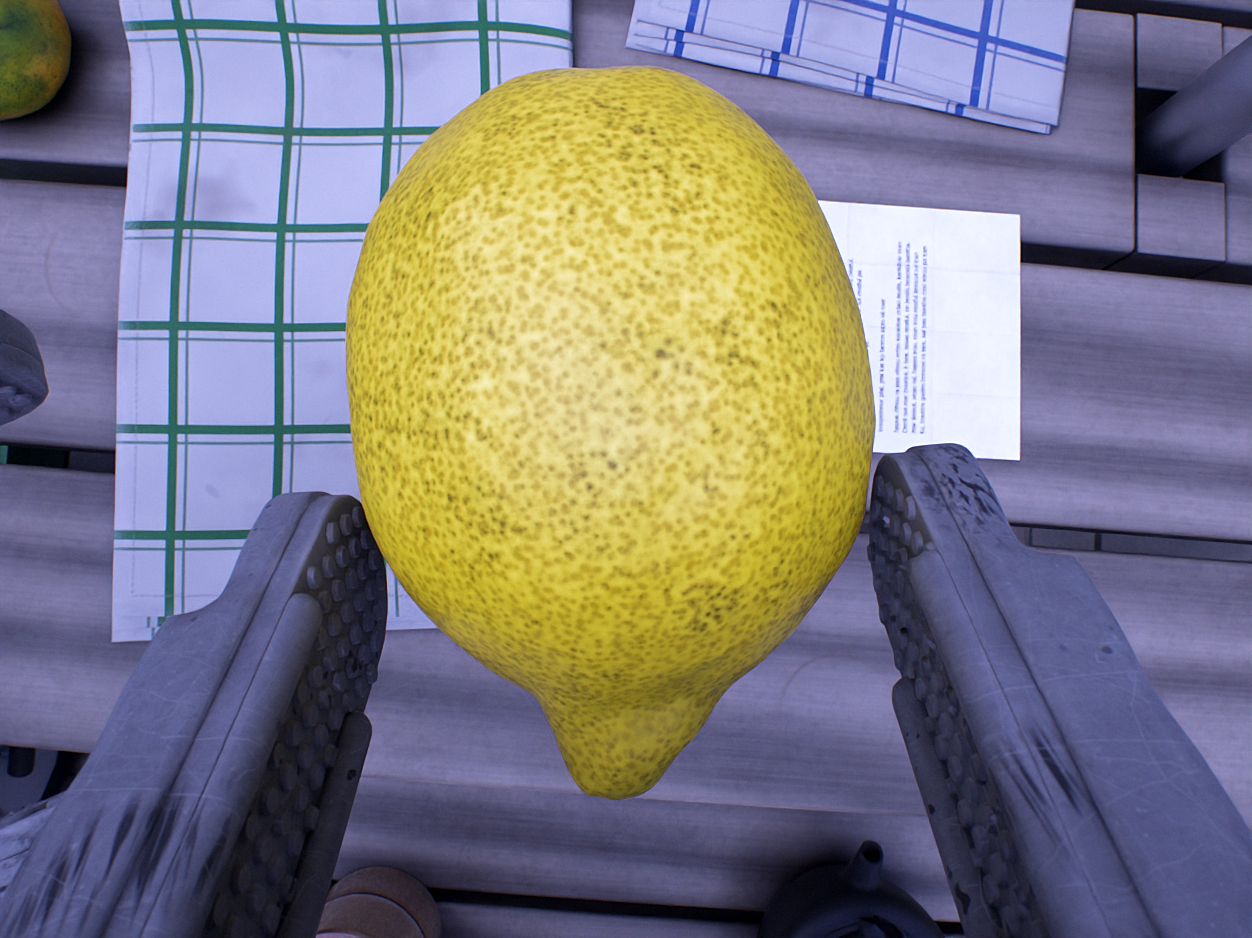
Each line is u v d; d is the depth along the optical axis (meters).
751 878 0.666
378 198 0.407
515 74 0.409
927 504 0.099
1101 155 0.426
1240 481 0.411
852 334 0.103
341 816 0.099
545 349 0.087
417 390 0.094
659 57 0.424
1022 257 0.443
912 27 0.422
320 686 0.102
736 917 0.673
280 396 0.397
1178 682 0.401
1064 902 0.062
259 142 0.408
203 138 0.406
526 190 0.092
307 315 0.401
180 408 0.393
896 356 0.412
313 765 0.099
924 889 0.668
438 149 0.104
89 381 0.401
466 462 0.091
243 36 0.403
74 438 0.398
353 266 0.404
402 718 0.389
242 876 0.080
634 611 0.092
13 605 0.389
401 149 0.410
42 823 0.090
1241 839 0.063
